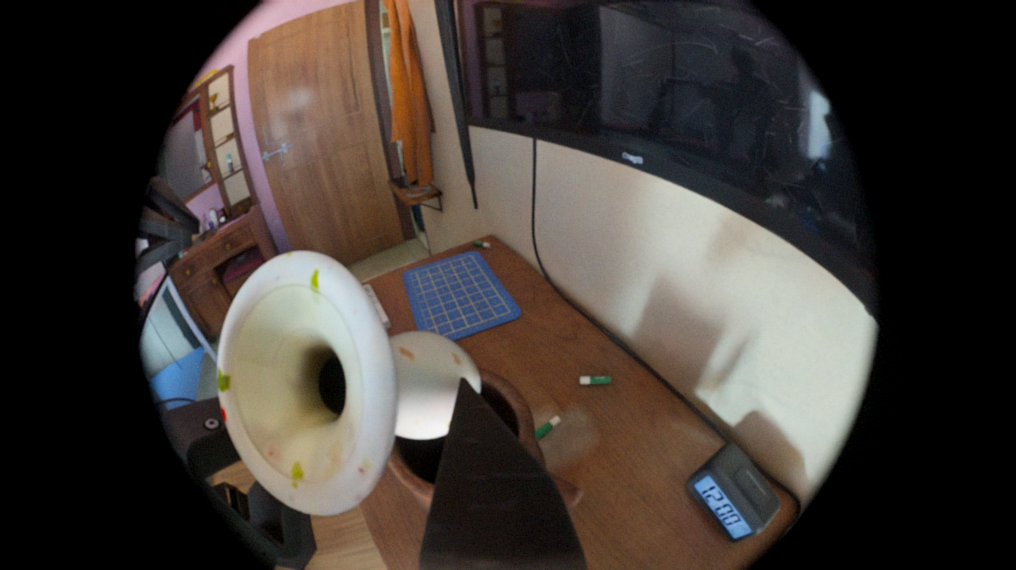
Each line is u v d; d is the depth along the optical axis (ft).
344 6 3.710
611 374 1.349
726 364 0.986
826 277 0.518
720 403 1.050
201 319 4.520
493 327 1.653
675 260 1.090
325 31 3.884
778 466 0.734
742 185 0.534
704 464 0.779
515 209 2.082
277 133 4.589
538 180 1.713
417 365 0.267
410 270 2.122
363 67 4.929
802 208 0.405
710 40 0.405
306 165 5.385
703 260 0.968
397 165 6.755
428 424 0.282
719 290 0.940
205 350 3.964
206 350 3.985
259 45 3.044
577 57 0.781
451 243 3.819
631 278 1.356
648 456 1.000
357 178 6.271
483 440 0.180
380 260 7.301
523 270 2.050
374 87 5.440
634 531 0.759
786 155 0.395
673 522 0.747
